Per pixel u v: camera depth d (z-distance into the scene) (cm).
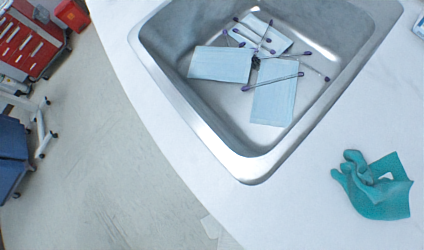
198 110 28.6
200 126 24.9
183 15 40.3
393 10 31.1
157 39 38.7
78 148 118.4
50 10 139.1
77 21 162.4
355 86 25.9
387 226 19.0
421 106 24.2
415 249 17.3
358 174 19.4
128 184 107.5
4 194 80.2
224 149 23.7
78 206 100.6
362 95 25.4
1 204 78.7
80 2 166.8
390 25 29.6
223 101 44.3
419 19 26.5
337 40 42.1
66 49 155.7
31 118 122.8
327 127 24.1
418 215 18.9
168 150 24.1
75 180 108.4
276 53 47.4
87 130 124.0
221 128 33.0
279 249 19.1
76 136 122.6
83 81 143.7
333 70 45.5
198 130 24.7
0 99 86.3
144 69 29.4
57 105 136.7
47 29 125.4
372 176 19.8
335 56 46.0
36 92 148.1
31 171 105.9
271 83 44.4
